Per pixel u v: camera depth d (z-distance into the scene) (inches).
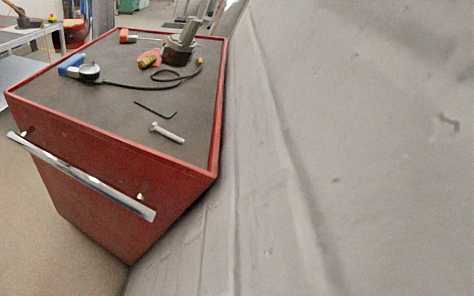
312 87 5.39
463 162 2.26
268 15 12.21
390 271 2.50
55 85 17.34
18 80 79.18
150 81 17.17
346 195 3.39
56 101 15.21
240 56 15.31
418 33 3.27
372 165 3.17
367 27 4.35
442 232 2.21
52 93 16.23
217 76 17.38
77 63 19.74
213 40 25.42
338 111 4.24
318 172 4.13
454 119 2.47
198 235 9.34
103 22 86.58
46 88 16.96
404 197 2.64
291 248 4.05
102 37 28.35
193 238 9.84
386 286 2.48
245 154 7.81
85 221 29.18
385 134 3.17
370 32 4.22
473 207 2.07
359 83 4.00
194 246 9.30
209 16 158.77
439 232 2.23
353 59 4.39
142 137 11.60
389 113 3.23
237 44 18.43
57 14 72.15
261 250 4.87
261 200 5.65
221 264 6.40
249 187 6.56
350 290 2.82
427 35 3.13
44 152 14.15
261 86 8.91
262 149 6.70
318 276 3.32
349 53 4.57
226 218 7.29
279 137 6.00
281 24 9.48
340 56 4.82
